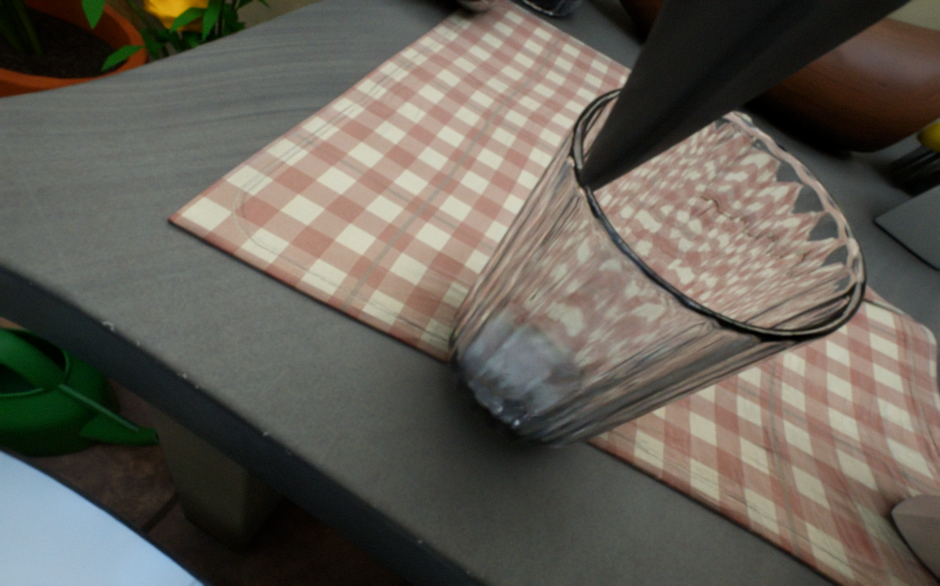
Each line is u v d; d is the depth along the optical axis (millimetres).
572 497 166
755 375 229
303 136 218
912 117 371
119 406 789
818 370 246
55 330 171
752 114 409
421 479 153
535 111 297
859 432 228
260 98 225
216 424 159
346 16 289
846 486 207
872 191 390
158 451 784
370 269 189
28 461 186
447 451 160
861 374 253
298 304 173
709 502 180
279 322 166
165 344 150
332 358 165
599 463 177
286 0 692
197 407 157
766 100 398
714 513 181
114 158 182
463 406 171
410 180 226
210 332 157
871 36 366
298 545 774
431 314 187
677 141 52
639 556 162
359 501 145
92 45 570
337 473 146
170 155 191
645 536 167
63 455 748
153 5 362
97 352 168
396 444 156
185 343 152
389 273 191
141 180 180
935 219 338
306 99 236
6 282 155
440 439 162
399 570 172
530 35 352
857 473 214
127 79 205
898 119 372
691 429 197
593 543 159
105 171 177
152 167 185
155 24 835
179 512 749
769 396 224
